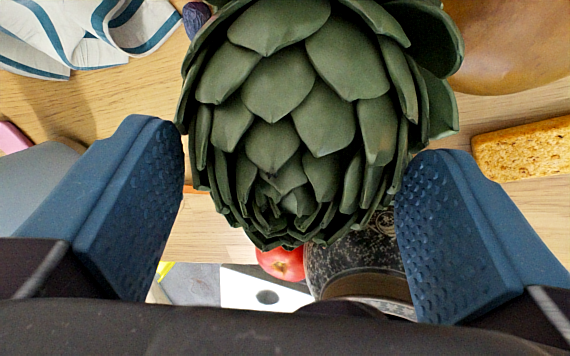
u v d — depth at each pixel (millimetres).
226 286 461
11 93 350
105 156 70
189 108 108
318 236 102
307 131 72
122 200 66
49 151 327
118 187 65
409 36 122
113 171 67
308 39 79
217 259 404
